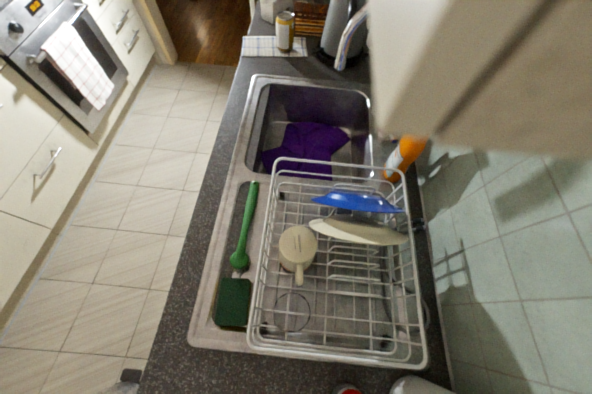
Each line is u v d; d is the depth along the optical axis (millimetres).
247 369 474
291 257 457
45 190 1311
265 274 534
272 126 978
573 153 78
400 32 70
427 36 54
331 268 570
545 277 326
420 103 68
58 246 1476
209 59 2304
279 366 477
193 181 1705
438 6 50
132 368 1216
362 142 814
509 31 51
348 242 573
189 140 1866
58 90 1291
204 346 486
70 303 1339
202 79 2177
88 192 1643
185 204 1624
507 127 71
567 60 54
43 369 1210
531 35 51
